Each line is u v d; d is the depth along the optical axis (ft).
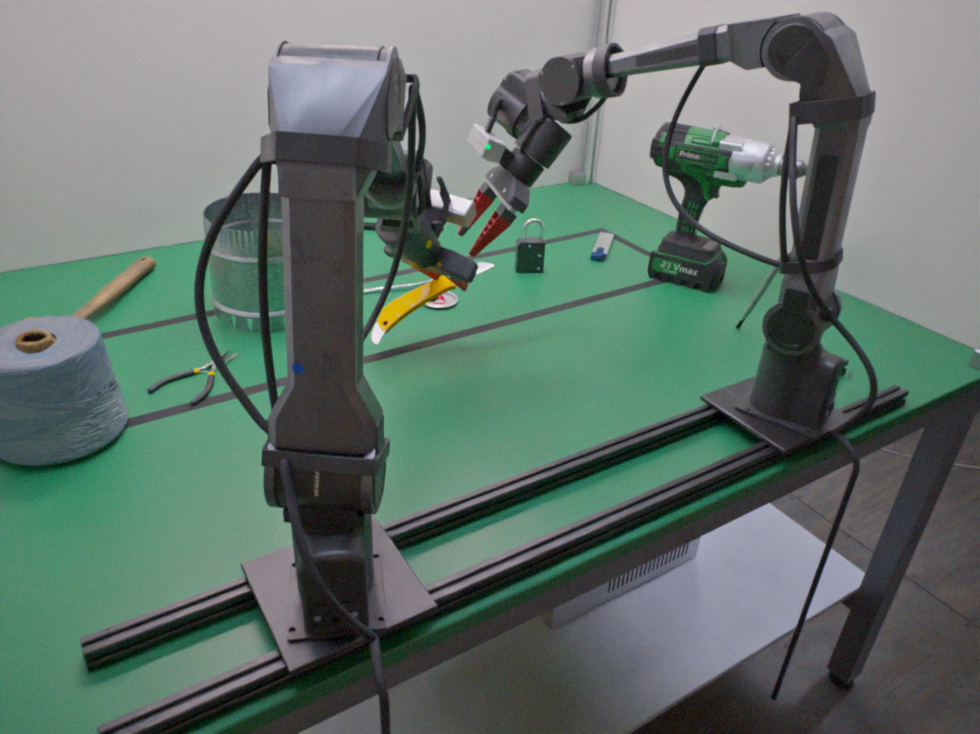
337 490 1.820
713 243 4.138
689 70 4.751
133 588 2.179
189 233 4.410
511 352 3.458
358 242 1.712
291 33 4.215
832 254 2.586
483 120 5.120
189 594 2.168
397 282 4.068
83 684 1.906
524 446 2.843
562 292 4.041
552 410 3.060
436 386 3.182
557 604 2.433
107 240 4.188
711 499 2.621
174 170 4.211
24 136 3.763
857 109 2.340
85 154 3.942
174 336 3.462
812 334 2.650
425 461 2.741
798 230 2.328
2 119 3.684
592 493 2.624
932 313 3.801
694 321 3.805
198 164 4.264
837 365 2.743
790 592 4.314
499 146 2.997
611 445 2.771
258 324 3.507
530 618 2.385
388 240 2.841
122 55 3.831
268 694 1.902
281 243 3.346
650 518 2.514
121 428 2.777
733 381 3.313
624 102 5.307
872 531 5.909
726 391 3.075
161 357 3.297
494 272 4.234
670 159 3.913
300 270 1.684
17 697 1.868
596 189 5.635
